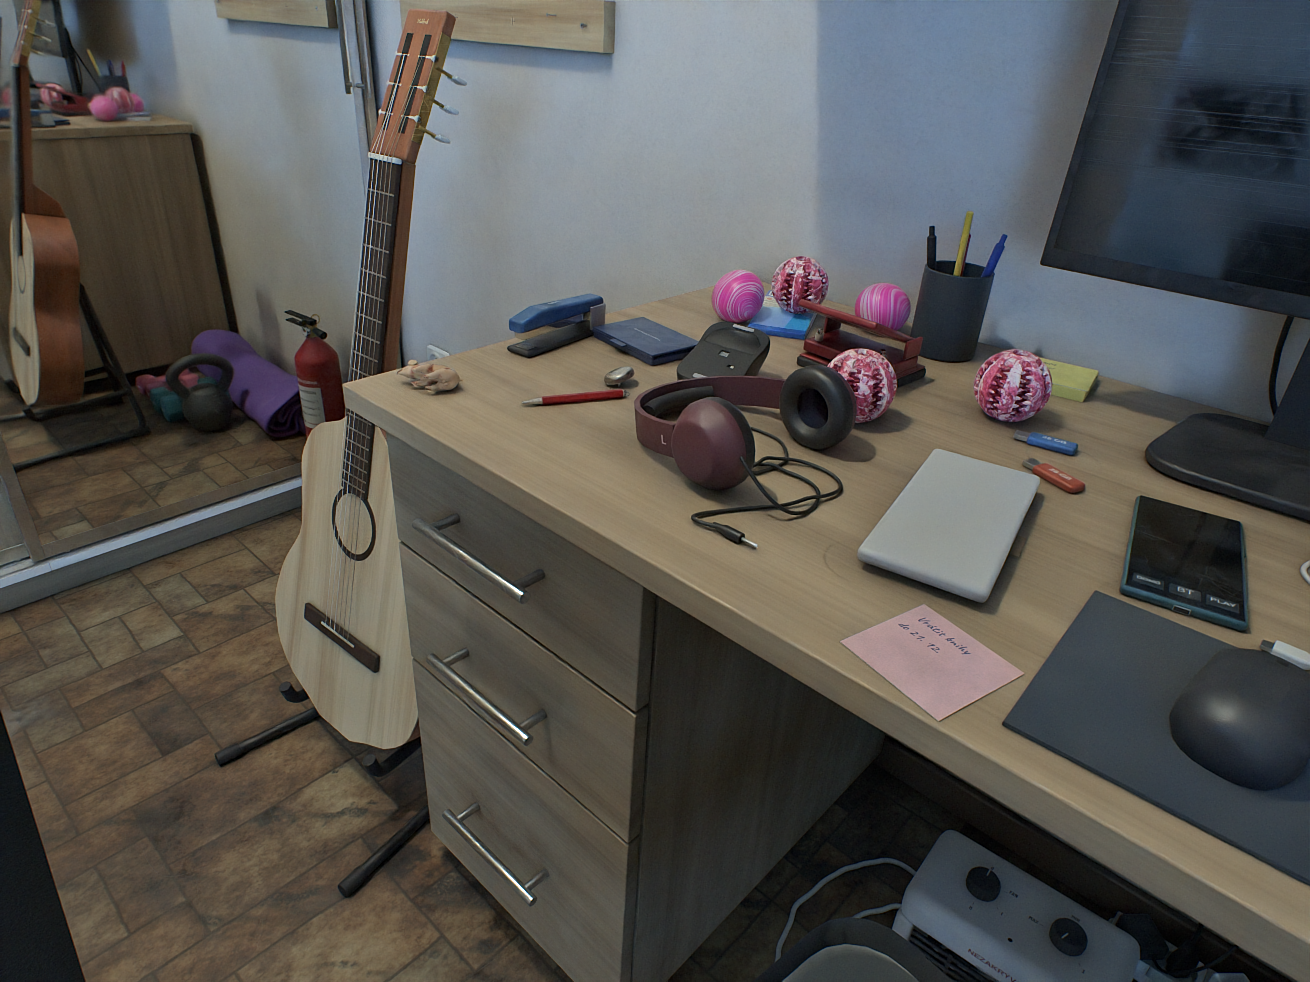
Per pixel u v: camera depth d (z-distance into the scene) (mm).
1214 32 665
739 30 1138
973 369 940
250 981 1030
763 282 1217
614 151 1364
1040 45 897
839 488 669
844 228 1126
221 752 1312
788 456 719
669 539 598
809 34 1071
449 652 934
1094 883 1171
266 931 1086
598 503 637
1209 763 424
